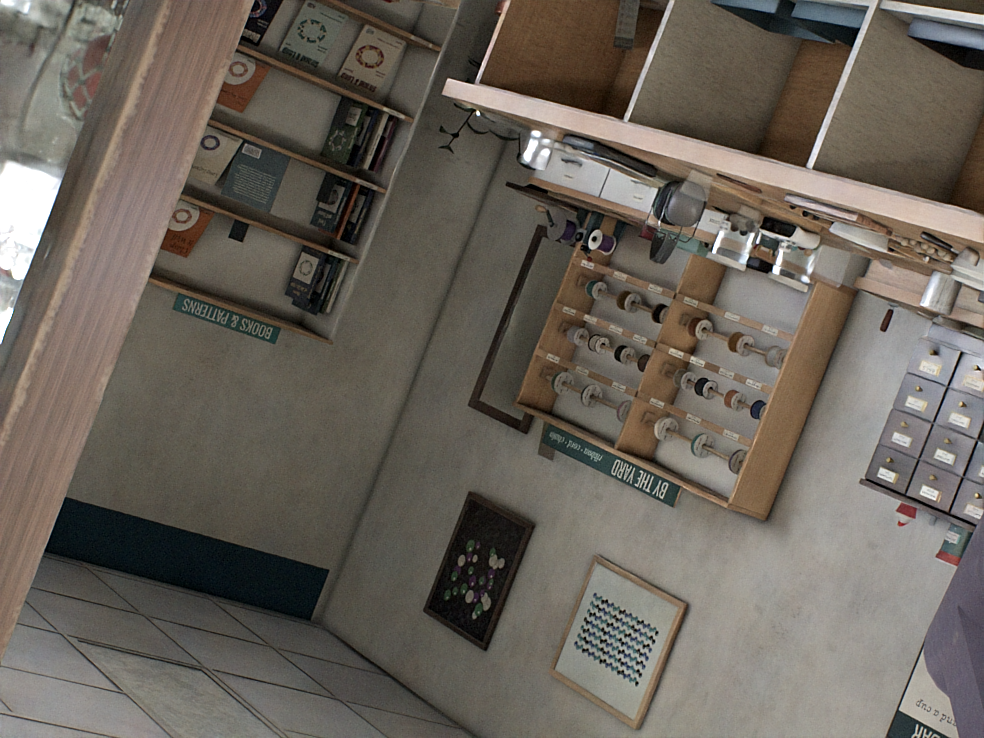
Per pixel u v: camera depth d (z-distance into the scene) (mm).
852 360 7987
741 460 8146
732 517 8250
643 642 8418
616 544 8728
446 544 9619
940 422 7251
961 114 4850
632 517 8698
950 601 77
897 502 7623
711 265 8605
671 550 8464
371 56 9607
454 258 10137
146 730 7245
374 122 9487
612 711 8437
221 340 9627
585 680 8619
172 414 9589
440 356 10062
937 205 4351
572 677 8685
